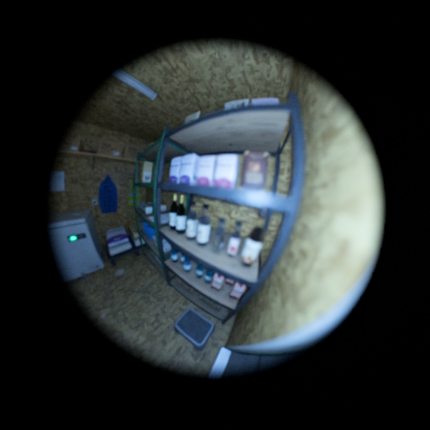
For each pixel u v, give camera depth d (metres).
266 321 0.170
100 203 0.760
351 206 0.063
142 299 0.503
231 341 0.243
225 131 0.402
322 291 0.069
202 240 0.498
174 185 0.432
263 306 0.269
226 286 0.547
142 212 0.872
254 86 0.299
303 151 0.159
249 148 0.546
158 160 0.515
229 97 0.463
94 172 0.602
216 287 0.494
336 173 0.103
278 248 0.234
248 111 0.208
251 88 0.324
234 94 0.421
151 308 0.455
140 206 0.955
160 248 0.649
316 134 0.153
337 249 0.080
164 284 0.799
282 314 0.133
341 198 0.091
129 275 0.696
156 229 0.632
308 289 0.110
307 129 0.201
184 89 0.375
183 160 0.488
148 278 0.792
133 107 0.416
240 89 0.358
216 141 0.531
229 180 0.375
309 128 0.184
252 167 0.323
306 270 0.155
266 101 0.240
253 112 0.225
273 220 0.587
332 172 0.117
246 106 0.204
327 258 0.099
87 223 0.432
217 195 0.319
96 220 0.741
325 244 0.121
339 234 0.085
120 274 0.634
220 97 0.475
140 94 0.300
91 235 0.477
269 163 0.544
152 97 0.361
